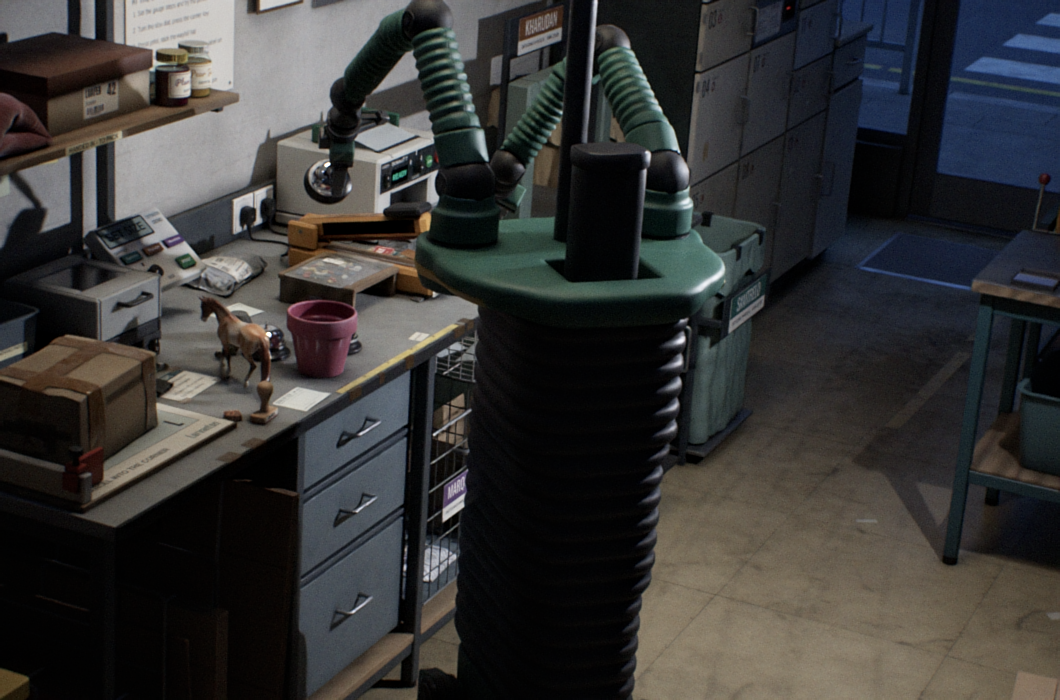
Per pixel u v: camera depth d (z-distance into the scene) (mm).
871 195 8874
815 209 7865
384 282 4717
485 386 3913
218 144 4952
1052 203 8630
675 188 3965
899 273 8109
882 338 7372
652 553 3966
